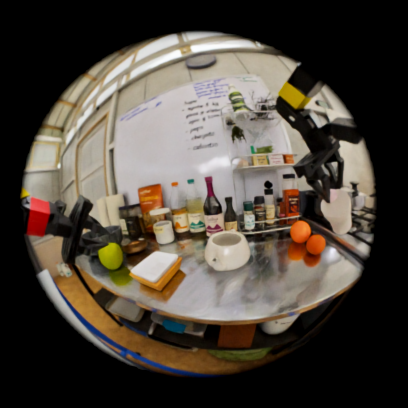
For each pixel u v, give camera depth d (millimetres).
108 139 724
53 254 911
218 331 312
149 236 606
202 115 528
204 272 278
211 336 288
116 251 300
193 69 499
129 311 414
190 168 601
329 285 96
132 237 609
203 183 600
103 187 910
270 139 456
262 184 530
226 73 463
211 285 226
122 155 693
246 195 560
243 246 260
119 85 625
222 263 241
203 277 258
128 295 190
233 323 127
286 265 221
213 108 506
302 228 266
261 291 173
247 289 190
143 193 625
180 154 599
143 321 365
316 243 199
